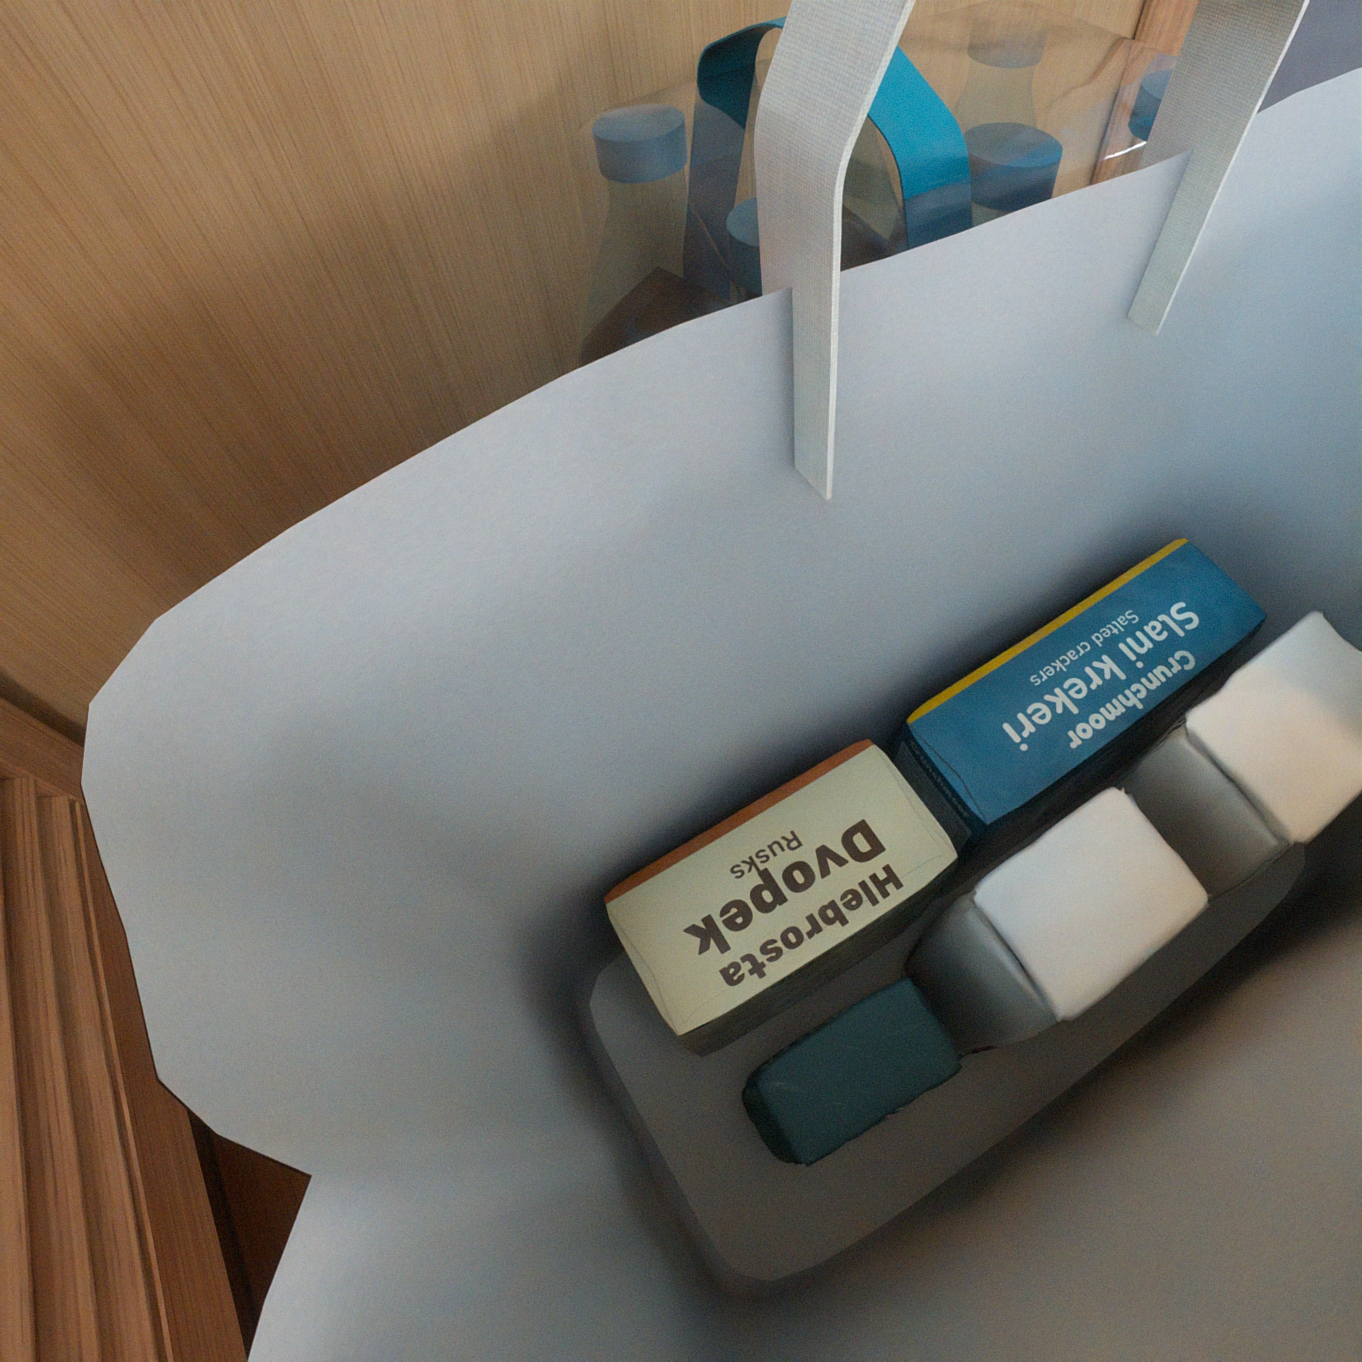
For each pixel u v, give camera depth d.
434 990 0.204
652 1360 0.182
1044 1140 0.307
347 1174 0.084
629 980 0.408
